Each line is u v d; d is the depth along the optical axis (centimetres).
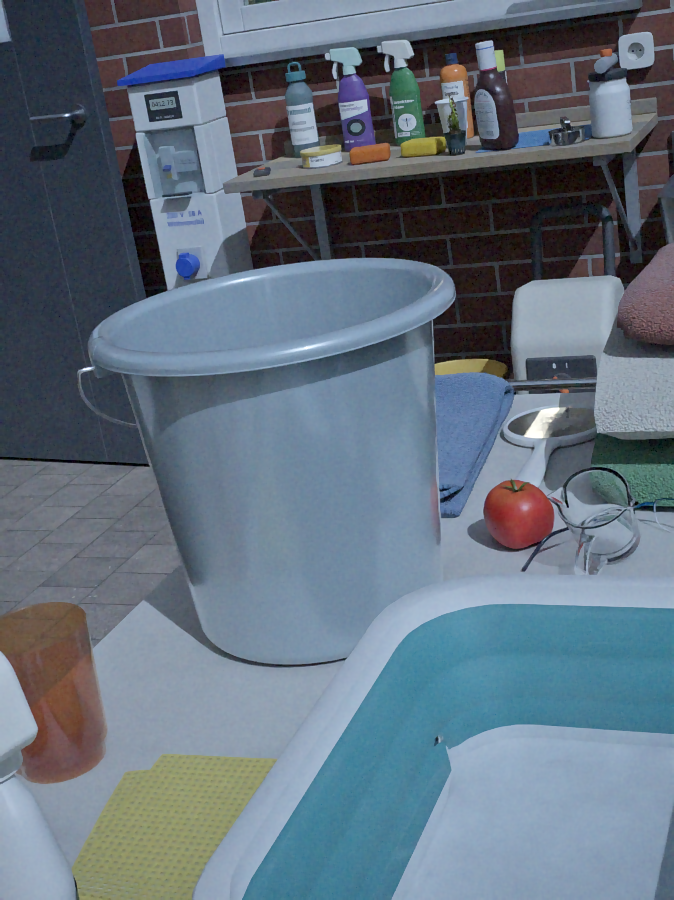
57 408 407.0
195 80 342.7
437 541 107.1
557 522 122.5
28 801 60.5
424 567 105.1
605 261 325.3
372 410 96.5
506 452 141.7
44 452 416.7
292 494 96.8
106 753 96.4
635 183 334.1
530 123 338.3
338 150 328.4
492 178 349.3
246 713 98.7
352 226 367.9
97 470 403.2
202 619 107.7
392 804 75.0
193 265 355.2
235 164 363.1
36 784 94.0
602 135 298.8
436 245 361.4
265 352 90.6
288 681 102.2
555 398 156.0
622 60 325.0
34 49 361.7
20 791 60.5
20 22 360.6
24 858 60.0
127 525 356.1
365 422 96.4
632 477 121.5
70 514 370.8
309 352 90.8
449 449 139.1
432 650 84.0
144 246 393.2
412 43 343.7
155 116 348.9
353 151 320.9
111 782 92.7
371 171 314.7
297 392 93.7
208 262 359.4
